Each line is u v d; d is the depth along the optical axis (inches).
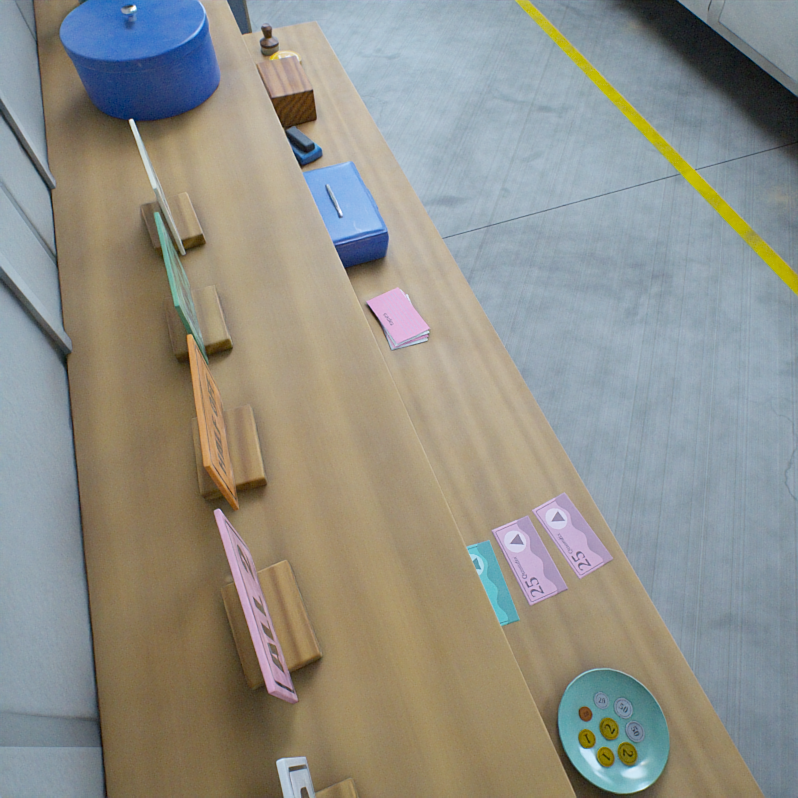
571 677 33.25
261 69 59.59
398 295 47.66
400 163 111.81
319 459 18.57
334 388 19.96
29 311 19.10
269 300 22.01
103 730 14.69
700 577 70.97
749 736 62.27
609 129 117.01
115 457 18.64
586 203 105.73
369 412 19.46
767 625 68.07
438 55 131.34
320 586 16.51
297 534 17.30
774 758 61.22
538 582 36.02
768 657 66.28
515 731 14.64
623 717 31.98
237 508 17.07
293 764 12.11
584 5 142.61
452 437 41.28
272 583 16.02
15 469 14.90
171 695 15.09
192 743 14.53
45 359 19.15
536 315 92.28
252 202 24.85
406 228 52.24
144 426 19.22
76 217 24.42
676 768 30.96
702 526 74.29
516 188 107.93
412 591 16.43
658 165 111.15
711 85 124.78
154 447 18.82
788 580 70.73
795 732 62.44
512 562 36.65
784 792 59.68
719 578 70.90
